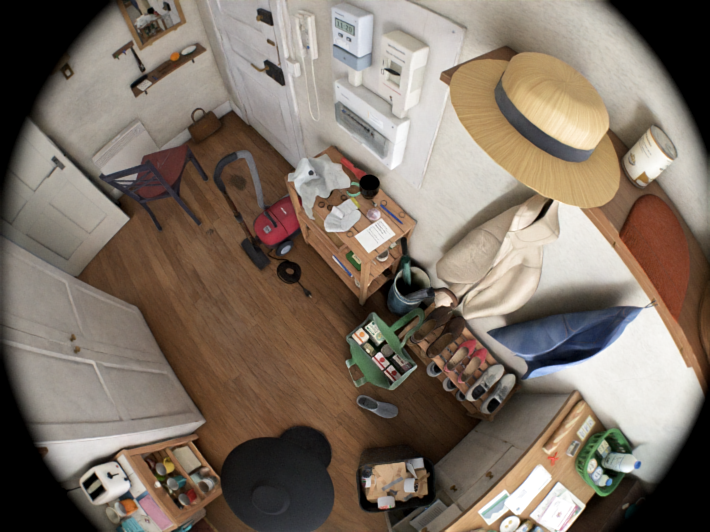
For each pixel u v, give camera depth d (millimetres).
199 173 2353
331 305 2161
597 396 1055
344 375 2017
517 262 954
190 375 1982
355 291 2068
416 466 1407
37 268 1013
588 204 399
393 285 1798
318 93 1358
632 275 631
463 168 980
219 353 2040
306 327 2111
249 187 2445
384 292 2193
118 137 1939
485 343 1750
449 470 1548
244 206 2390
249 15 1237
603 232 635
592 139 360
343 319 2132
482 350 1686
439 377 1892
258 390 1972
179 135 2510
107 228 2194
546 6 382
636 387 799
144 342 1816
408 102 857
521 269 941
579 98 341
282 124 2031
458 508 1105
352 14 719
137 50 1537
